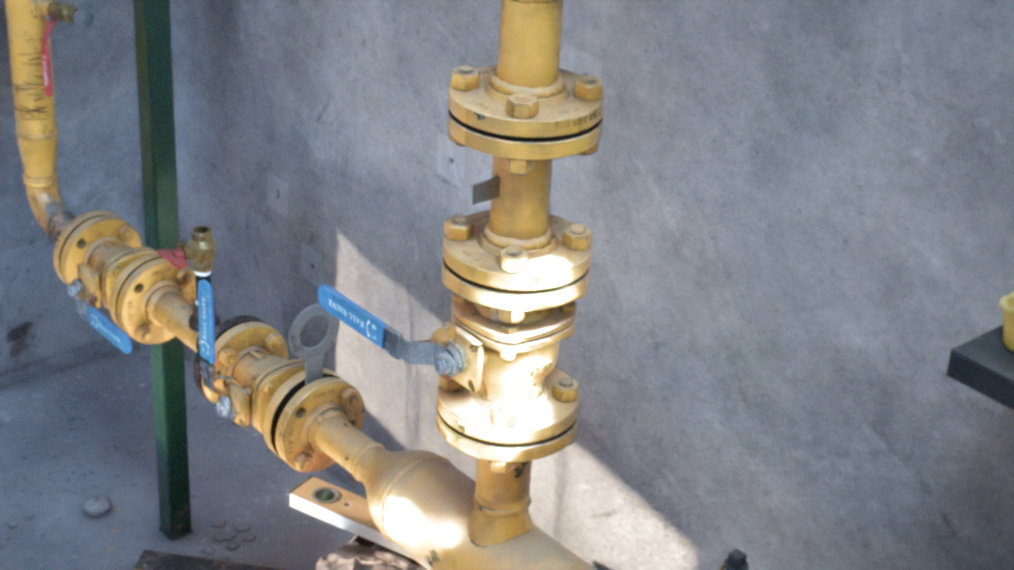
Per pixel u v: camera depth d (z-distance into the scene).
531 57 1.634
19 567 2.774
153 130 2.517
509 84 1.653
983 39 1.783
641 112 2.214
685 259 2.225
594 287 2.383
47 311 3.266
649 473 2.399
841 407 2.081
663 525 2.406
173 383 2.727
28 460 3.043
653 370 2.333
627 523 2.468
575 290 1.730
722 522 2.307
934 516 2.012
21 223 3.153
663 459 2.367
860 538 2.116
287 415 2.126
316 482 2.553
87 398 3.233
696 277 2.218
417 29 2.539
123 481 3.001
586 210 2.352
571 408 1.816
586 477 2.514
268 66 2.891
